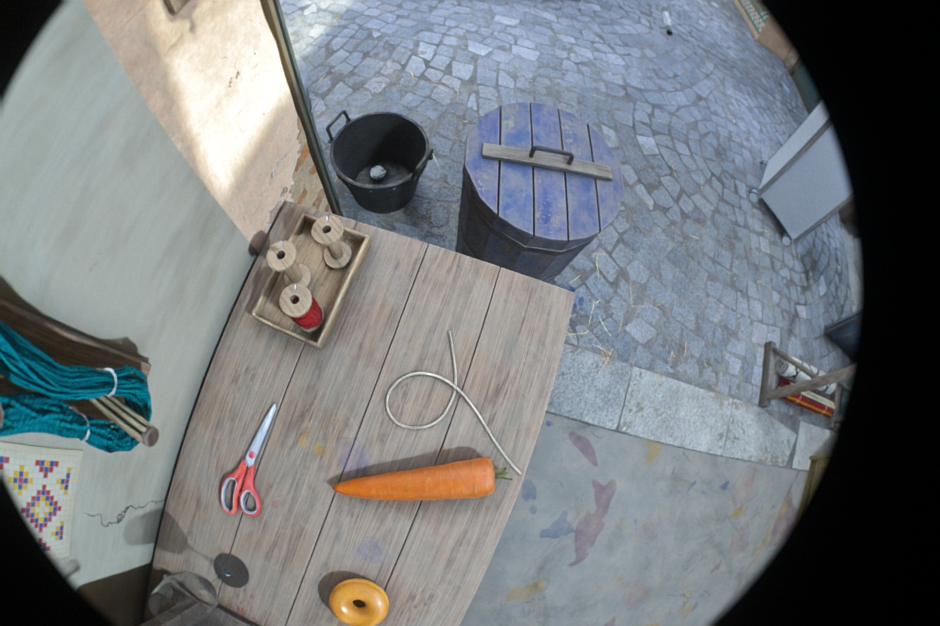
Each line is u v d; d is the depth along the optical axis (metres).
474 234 1.124
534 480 1.293
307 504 0.570
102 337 0.379
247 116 0.544
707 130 1.835
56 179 0.255
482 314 0.669
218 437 0.604
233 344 0.656
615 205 0.914
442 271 0.694
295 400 0.626
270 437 0.606
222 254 0.609
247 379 0.637
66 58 0.205
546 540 1.213
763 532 1.088
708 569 1.077
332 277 0.686
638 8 2.276
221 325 0.669
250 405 0.623
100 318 0.371
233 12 0.403
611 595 1.103
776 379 1.350
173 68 0.355
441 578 0.527
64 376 0.238
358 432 0.610
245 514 0.561
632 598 1.084
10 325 0.216
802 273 1.531
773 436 1.257
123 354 0.401
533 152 0.920
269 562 0.533
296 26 2.105
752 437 1.271
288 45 0.668
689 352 1.424
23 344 0.193
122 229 0.374
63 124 0.238
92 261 0.338
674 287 1.517
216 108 0.467
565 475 1.293
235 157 0.557
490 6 2.152
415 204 1.646
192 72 0.390
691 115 1.869
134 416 0.322
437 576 0.528
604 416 1.359
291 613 0.499
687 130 1.824
